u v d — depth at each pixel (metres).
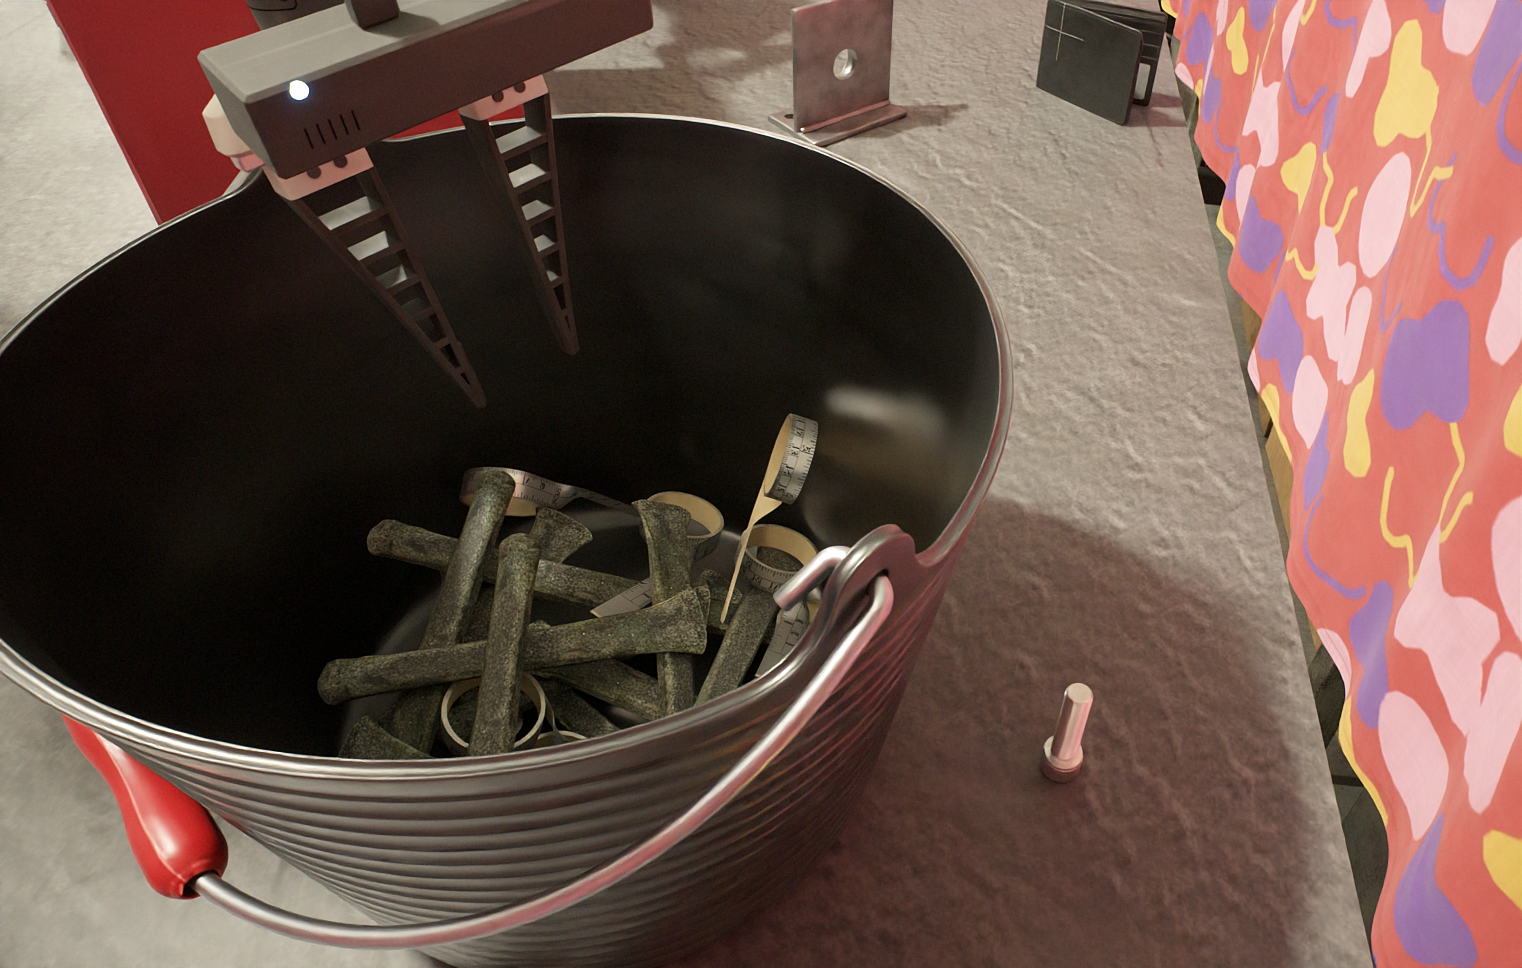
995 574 0.586
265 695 0.434
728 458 0.571
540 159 0.417
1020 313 0.771
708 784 0.292
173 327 0.407
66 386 0.362
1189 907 0.453
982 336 0.392
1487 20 0.455
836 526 0.541
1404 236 0.511
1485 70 0.443
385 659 0.442
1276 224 0.747
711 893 0.368
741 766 0.261
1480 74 0.447
